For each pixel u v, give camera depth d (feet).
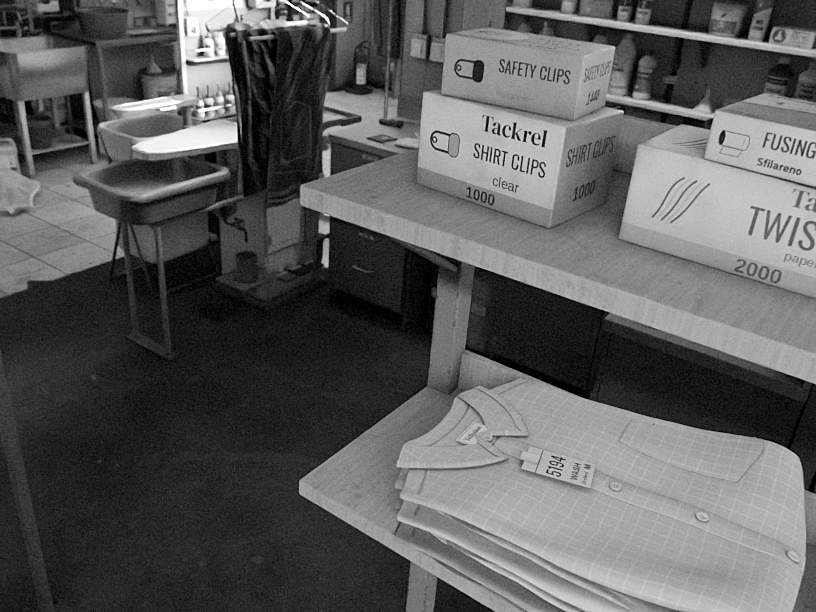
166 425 9.746
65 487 8.608
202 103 11.551
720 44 9.809
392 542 2.236
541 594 1.924
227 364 11.127
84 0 19.141
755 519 2.025
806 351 1.360
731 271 1.643
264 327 12.173
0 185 16.205
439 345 2.837
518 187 1.823
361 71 27.684
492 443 2.295
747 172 1.556
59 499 8.433
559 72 1.719
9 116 20.671
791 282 1.576
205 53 11.378
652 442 2.304
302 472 9.133
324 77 7.296
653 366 7.066
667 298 1.511
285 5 21.865
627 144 2.227
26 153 17.229
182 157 11.135
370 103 26.800
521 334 10.936
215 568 7.728
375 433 2.653
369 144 11.392
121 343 11.425
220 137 10.910
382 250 11.955
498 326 11.129
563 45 1.796
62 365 10.785
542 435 2.322
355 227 12.171
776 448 2.200
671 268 1.649
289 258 12.872
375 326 12.472
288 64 6.835
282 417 10.079
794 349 1.369
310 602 7.441
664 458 2.238
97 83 20.177
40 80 16.835
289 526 8.326
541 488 2.098
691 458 2.233
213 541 8.051
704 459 2.221
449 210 1.870
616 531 1.974
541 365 10.914
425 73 12.557
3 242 14.289
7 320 11.777
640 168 1.688
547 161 1.749
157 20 20.421
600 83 1.827
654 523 2.004
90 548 7.842
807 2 9.099
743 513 2.041
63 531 8.021
